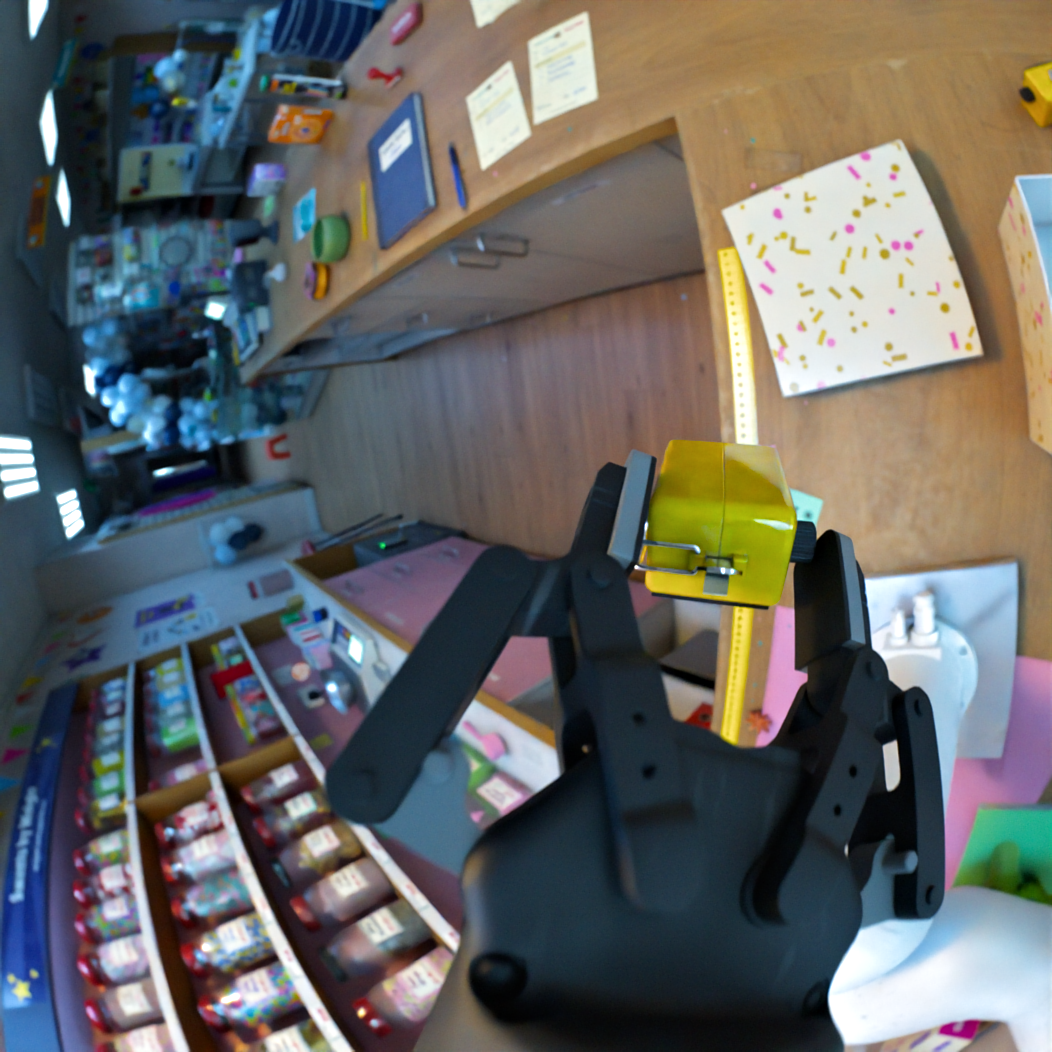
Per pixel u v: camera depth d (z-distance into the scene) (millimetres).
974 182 182
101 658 2189
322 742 1511
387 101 679
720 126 326
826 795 65
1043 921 73
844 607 99
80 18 1548
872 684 85
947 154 188
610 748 68
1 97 1117
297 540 4481
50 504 3713
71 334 5544
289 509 4442
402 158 670
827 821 62
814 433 369
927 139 195
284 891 888
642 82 357
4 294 2408
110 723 1362
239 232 1178
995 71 108
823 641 102
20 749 1191
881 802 78
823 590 111
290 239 1192
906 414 299
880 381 309
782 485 115
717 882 60
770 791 71
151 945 533
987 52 101
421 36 556
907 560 325
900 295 253
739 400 417
